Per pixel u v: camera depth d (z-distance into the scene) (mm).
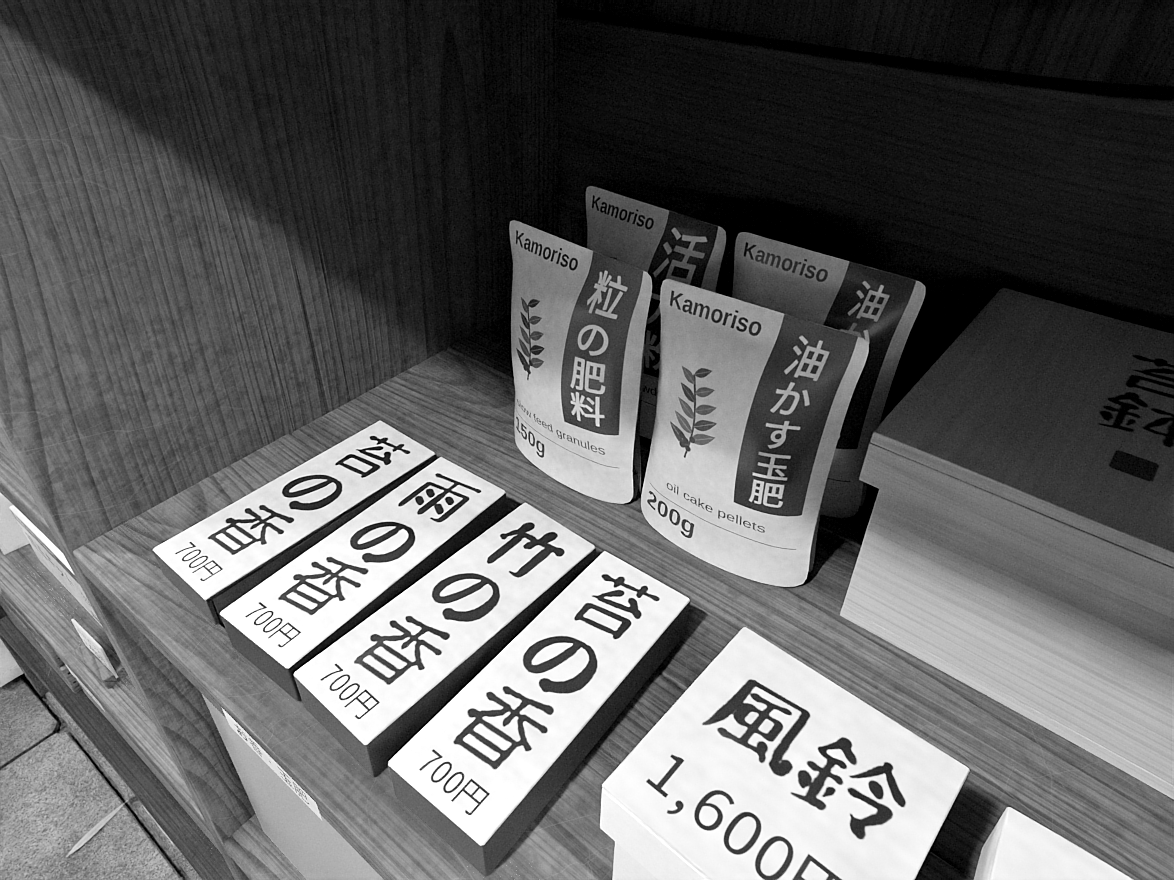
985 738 375
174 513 493
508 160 631
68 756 1321
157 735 752
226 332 492
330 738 371
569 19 611
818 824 252
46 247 396
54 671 1218
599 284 433
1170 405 374
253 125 455
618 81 608
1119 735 356
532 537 438
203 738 610
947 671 402
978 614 374
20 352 405
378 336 592
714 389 398
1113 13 435
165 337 462
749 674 296
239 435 529
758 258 454
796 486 403
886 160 510
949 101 472
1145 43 433
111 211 413
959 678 399
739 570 453
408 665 370
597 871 324
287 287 514
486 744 339
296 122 476
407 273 591
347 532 441
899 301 413
